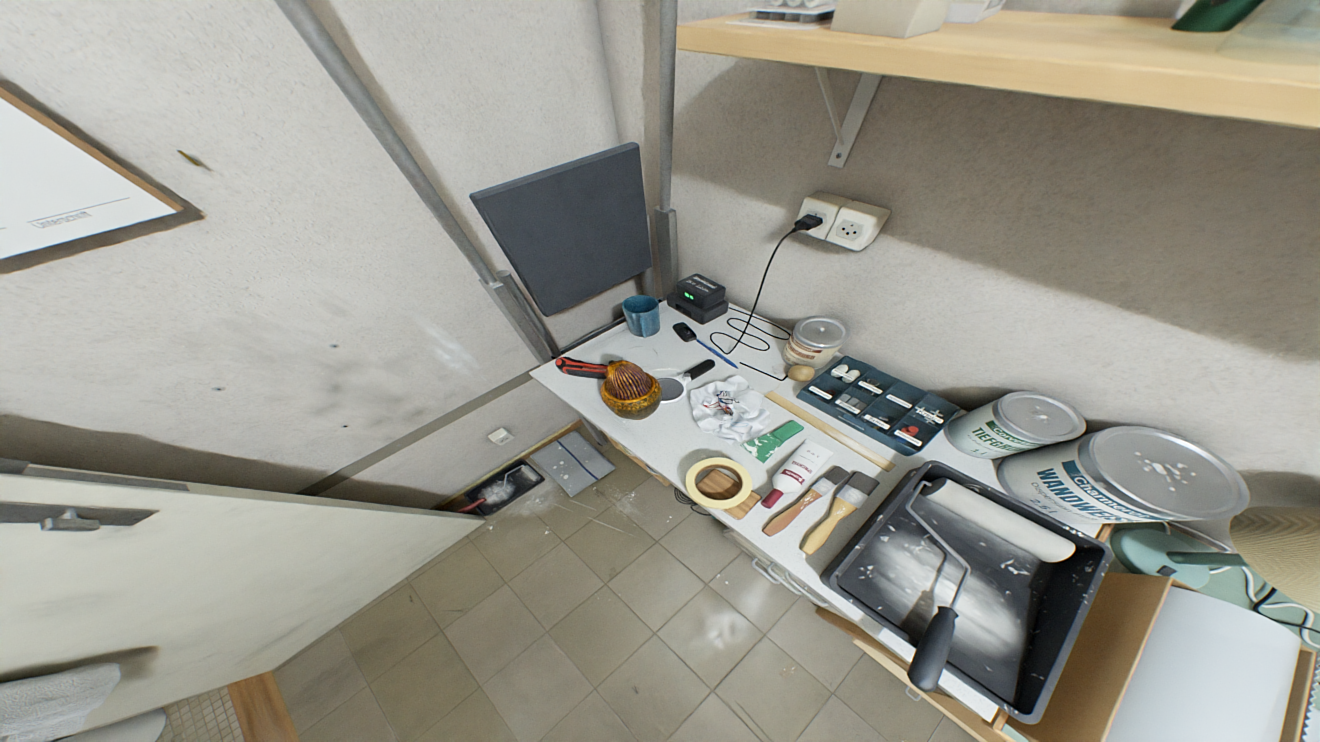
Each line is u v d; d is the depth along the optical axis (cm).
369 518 83.2
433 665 105.0
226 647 83.0
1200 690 35.7
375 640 109.3
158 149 37.5
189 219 42.4
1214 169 29.4
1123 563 52.4
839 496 54.2
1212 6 21.8
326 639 109.9
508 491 134.5
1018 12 29.1
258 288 51.2
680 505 131.1
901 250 50.6
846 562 44.8
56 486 40.9
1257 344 35.5
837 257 58.1
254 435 67.0
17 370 42.7
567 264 60.8
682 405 67.0
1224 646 37.6
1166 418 45.6
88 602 53.3
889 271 54.2
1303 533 36.5
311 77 40.2
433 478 114.9
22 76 30.6
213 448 64.0
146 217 38.1
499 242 50.6
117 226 37.3
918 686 35.6
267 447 70.5
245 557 67.0
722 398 61.6
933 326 56.6
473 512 132.3
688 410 66.3
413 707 99.5
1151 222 33.7
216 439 63.2
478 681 102.4
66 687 54.7
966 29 25.9
